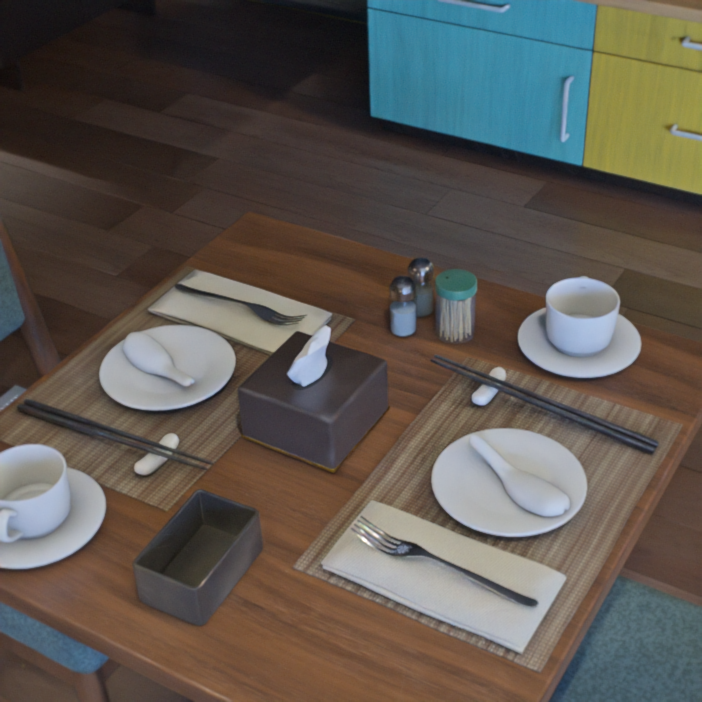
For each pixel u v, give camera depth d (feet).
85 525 4.003
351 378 4.248
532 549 3.901
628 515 4.006
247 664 3.587
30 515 3.873
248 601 3.779
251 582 3.840
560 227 10.069
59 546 3.932
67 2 12.729
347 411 4.157
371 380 4.258
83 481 4.168
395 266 5.245
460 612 3.670
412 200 10.502
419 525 3.964
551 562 3.854
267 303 4.988
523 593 3.716
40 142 11.608
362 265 5.260
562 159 10.461
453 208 10.370
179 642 3.661
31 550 3.927
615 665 4.664
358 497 4.118
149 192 10.772
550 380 4.590
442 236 10.022
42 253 10.031
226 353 4.709
